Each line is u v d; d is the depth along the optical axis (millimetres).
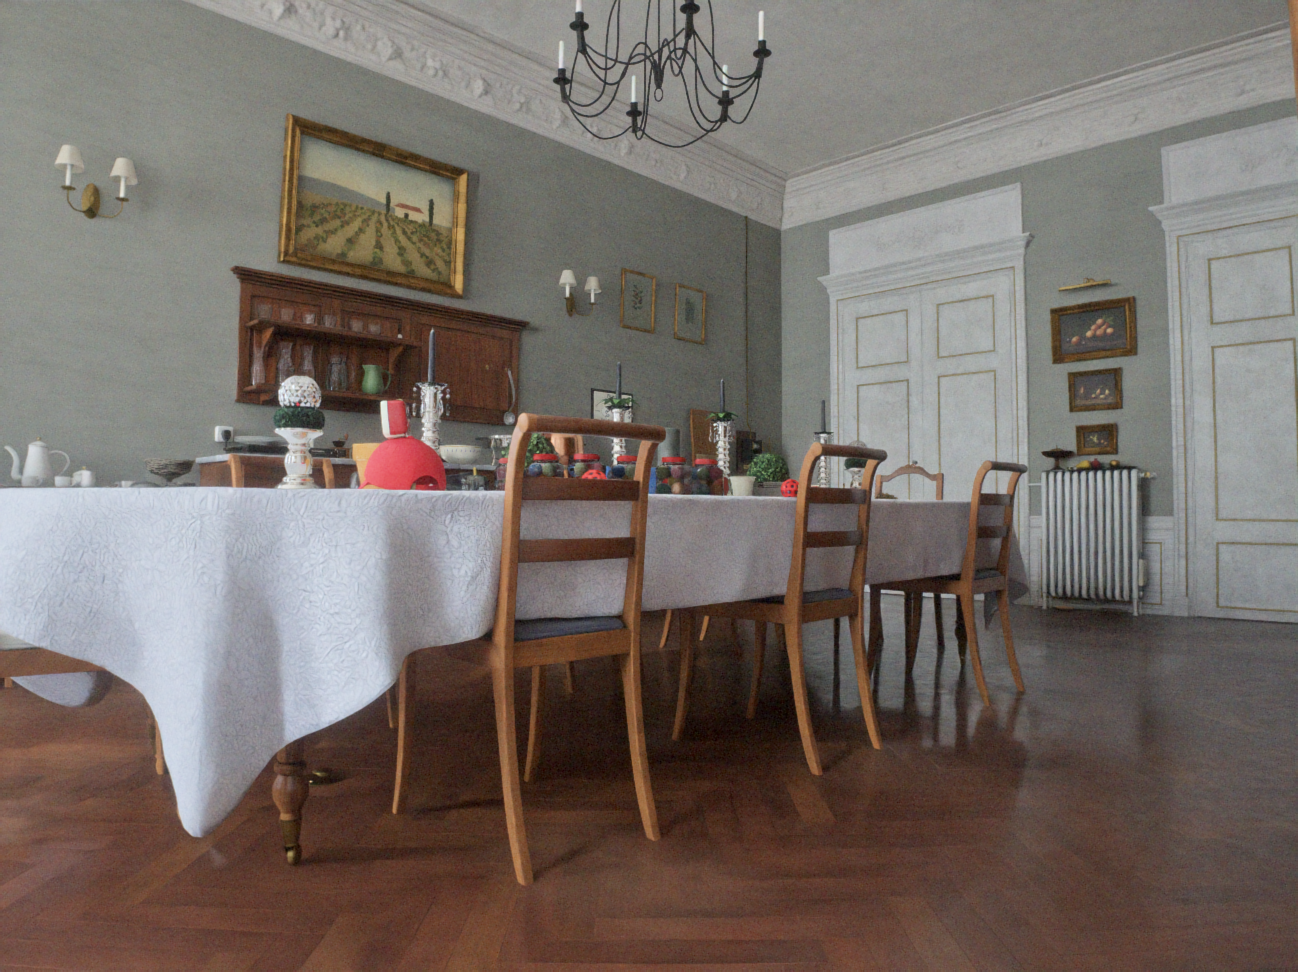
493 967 1246
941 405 6648
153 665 1468
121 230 3921
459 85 5270
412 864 1617
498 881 1548
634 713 1805
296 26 4512
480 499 1587
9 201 3586
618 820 1869
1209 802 1920
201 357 4183
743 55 5414
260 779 2107
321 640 1432
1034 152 6111
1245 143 5151
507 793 1575
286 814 1569
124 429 3923
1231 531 5195
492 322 5424
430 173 5113
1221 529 5236
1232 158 5205
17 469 3371
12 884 1452
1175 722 2670
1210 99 5272
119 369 3911
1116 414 5711
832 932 1357
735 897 1489
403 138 5025
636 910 1438
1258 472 5098
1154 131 5546
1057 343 5984
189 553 1405
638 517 1811
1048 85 5699
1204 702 2940
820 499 2291
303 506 1455
